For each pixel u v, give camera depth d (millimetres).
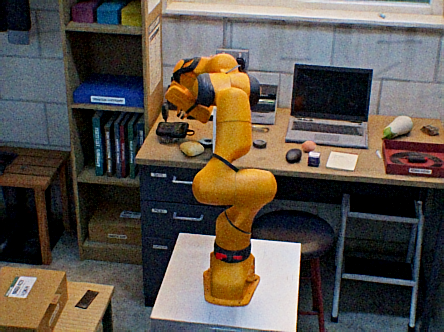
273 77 3172
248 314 2125
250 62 3157
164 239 2893
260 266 2350
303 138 2871
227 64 2277
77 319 2138
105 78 3184
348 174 2633
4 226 3474
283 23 3059
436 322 2994
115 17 2893
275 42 3100
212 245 2459
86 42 3171
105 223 3341
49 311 2043
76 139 3139
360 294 3193
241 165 2685
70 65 2983
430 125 2986
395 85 3107
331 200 3313
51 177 3233
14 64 3329
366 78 2981
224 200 2103
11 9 3026
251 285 2239
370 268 2984
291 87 3181
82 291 2262
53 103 3392
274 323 2089
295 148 2749
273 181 2114
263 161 2719
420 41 3007
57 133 3460
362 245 3481
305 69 3017
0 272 2169
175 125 2867
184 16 3107
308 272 3339
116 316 3026
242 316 2116
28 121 3454
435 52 3019
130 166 3164
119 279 3264
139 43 3171
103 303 2209
